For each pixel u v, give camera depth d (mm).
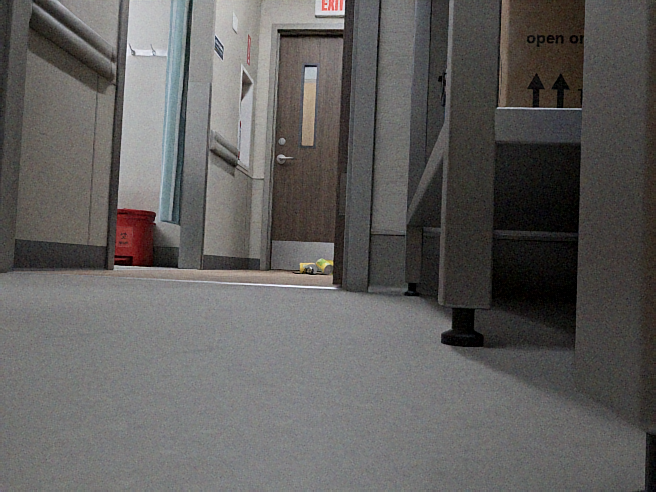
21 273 1529
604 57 120
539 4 525
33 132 1822
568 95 519
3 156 1495
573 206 780
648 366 97
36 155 1842
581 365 126
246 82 4640
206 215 3610
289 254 4820
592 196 124
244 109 4658
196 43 3554
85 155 2140
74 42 1986
